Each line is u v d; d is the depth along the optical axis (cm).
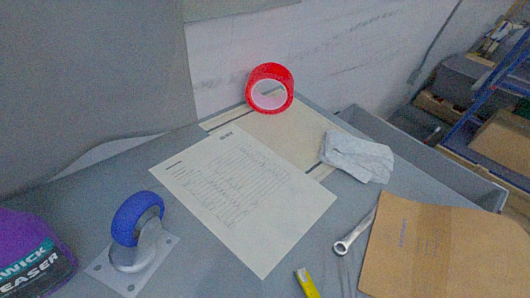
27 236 27.1
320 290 39.2
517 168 172.3
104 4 28.0
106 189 45.3
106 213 42.3
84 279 35.6
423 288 40.4
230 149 55.9
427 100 242.5
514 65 138.6
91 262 37.1
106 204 43.4
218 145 56.2
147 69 35.5
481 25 277.6
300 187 51.7
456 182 99.1
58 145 35.4
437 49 199.9
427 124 234.7
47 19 27.4
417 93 260.1
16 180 33.3
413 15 119.4
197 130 58.6
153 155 51.9
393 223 48.3
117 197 44.6
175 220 43.3
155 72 36.6
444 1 138.9
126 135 43.0
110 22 29.4
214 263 39.6
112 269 36.5
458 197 56.5
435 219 47.6
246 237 43.1
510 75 138.0
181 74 40.2
